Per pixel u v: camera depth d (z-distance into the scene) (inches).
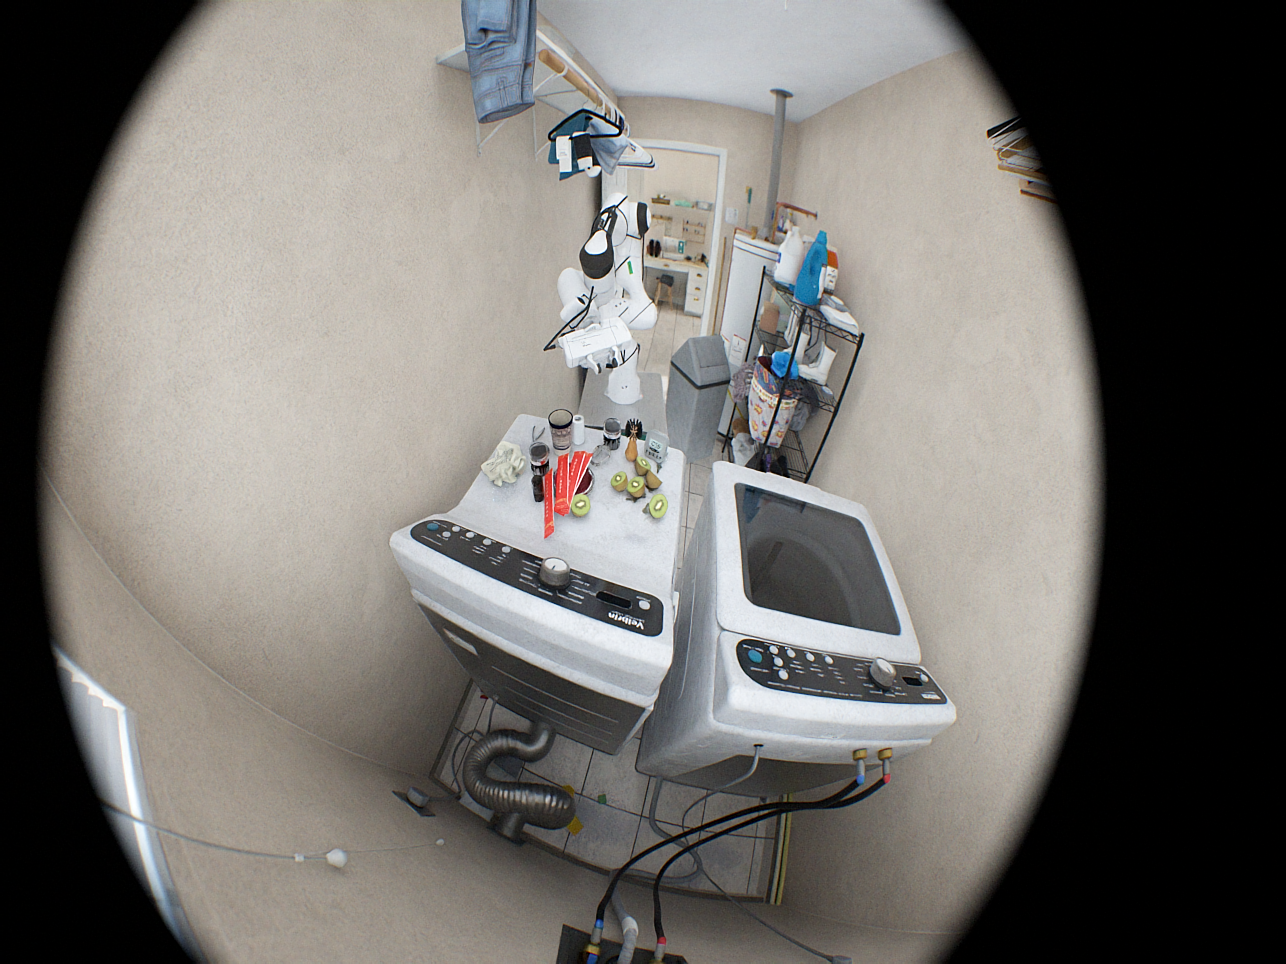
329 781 15.74
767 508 34.48
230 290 10.84
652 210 174.67
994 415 11.57
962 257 13.19
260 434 15.60
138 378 5.67
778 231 74.39
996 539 10.79
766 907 22.59
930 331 21.50
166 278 6.07
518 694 37.33
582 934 13.61
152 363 6.49
